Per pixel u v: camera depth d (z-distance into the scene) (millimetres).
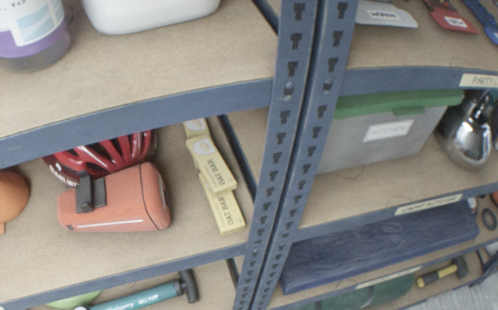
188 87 446
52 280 799
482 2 458
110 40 488
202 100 458
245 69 444
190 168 830
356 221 765
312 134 525
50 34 449
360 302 1333
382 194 750
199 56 459
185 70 455
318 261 1076
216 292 1140
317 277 1062
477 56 412
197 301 1124
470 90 794
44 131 464
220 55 456
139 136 778
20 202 844
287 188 636
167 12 463
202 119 845
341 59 410
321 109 483
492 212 1047
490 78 415
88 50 487
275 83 440
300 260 1085
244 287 933
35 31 435
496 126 697
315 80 439
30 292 799
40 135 468
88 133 478
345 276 1084
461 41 424
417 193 737
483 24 415
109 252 800
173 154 846
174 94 447
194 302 1127
